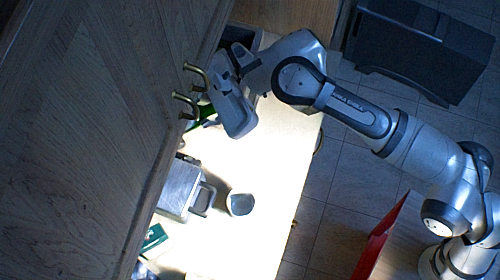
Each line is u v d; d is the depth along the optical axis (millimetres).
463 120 2767
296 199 1723
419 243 1796
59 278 766
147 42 854
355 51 2746
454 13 2975
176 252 1672
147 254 1591
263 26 1891
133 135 921
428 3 2995
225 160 1765
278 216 1706
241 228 1695
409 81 2749
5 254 591
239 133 1287
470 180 1172
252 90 1297
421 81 2713
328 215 2618
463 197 1160
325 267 2538
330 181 2671
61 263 760
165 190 1623
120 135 861
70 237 770
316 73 1153
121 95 817
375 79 2844
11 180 566
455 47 2371
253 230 1691
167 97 1045
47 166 643
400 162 1160
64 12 591
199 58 1195
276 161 1763
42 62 575
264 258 1664
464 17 2967
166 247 1636
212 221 1702
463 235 1288
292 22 1812
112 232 950
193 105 1084
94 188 813
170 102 1073
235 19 1905
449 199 1162
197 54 1192
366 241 2575
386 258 1782
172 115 1113
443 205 1158
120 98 816
